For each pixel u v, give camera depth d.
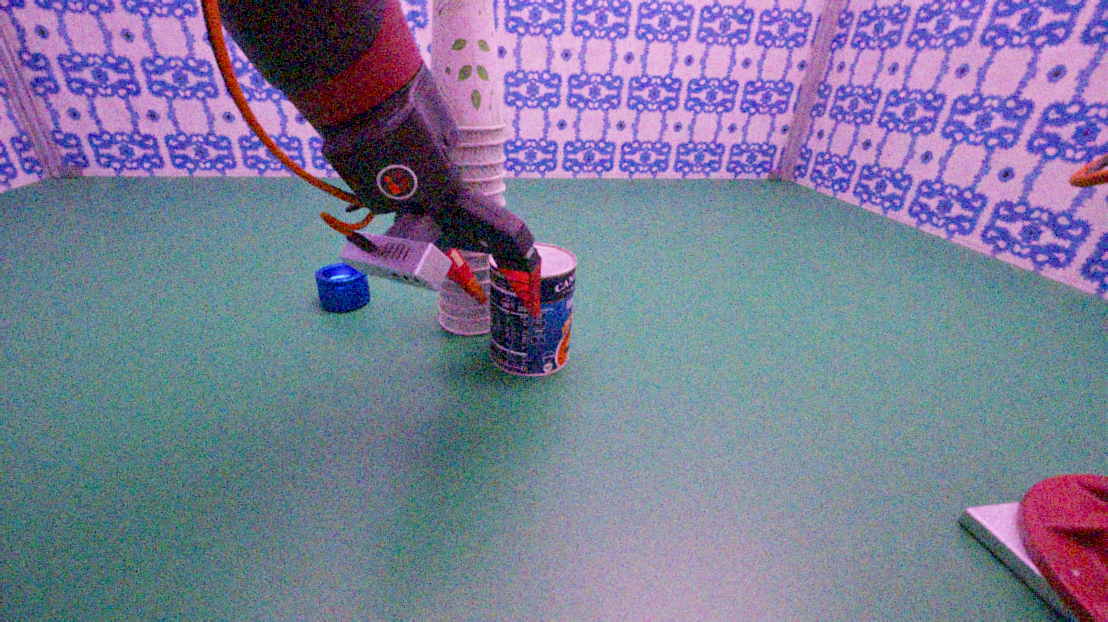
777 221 1.000
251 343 0.514
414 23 1.074
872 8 1.083
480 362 0.499
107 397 0.427
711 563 0.307
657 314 0.609
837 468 0.385
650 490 0.358
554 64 1.157
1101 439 0.428
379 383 0.461
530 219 0.947
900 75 1.022
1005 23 0.824
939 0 0.934
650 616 0.276
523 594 0.285
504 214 0.341
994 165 0.849
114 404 0.420
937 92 0.945
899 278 0.747
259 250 0.749
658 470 0.376
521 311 0.446
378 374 0.473
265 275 0.668
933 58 0.950
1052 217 0.769
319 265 0.706
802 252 0.836
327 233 0.830
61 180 1.072
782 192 1.236
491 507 0.339
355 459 0.374
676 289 0.679
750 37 1.196
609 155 1.283
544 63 1.153
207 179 1.129
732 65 1.221
